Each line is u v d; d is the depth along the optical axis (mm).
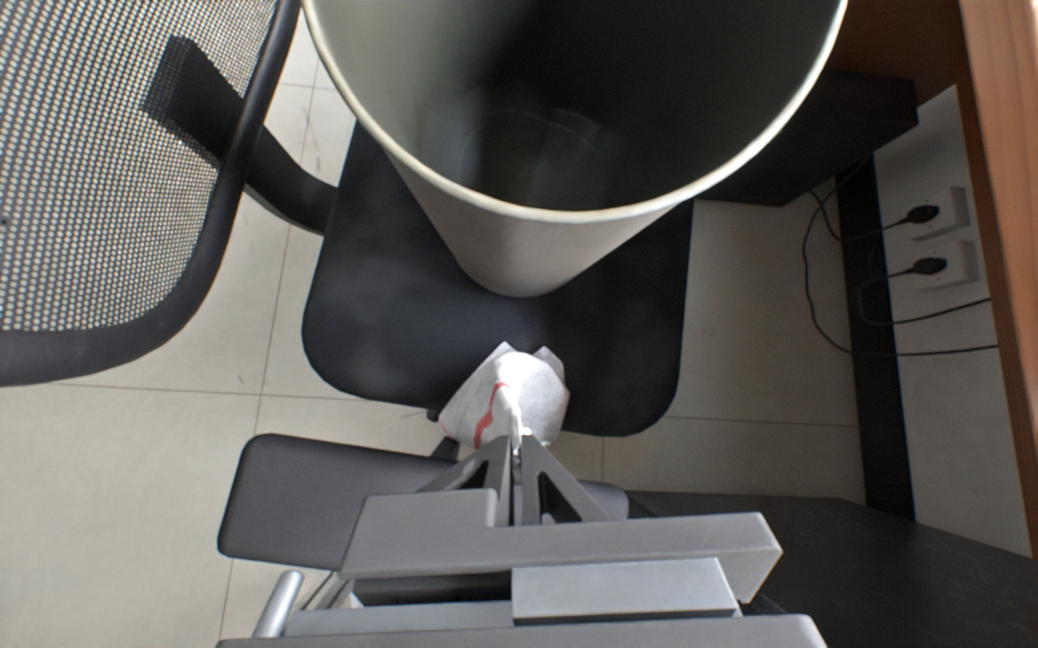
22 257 191
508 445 122
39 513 748
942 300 792
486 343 402
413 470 216
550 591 68
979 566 542
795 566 506
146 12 243
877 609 410
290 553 202
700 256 976
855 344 960
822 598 426
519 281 271
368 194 420
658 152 274
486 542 74
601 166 333
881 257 911
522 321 408
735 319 956
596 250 181
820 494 901
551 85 340
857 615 396
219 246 330
